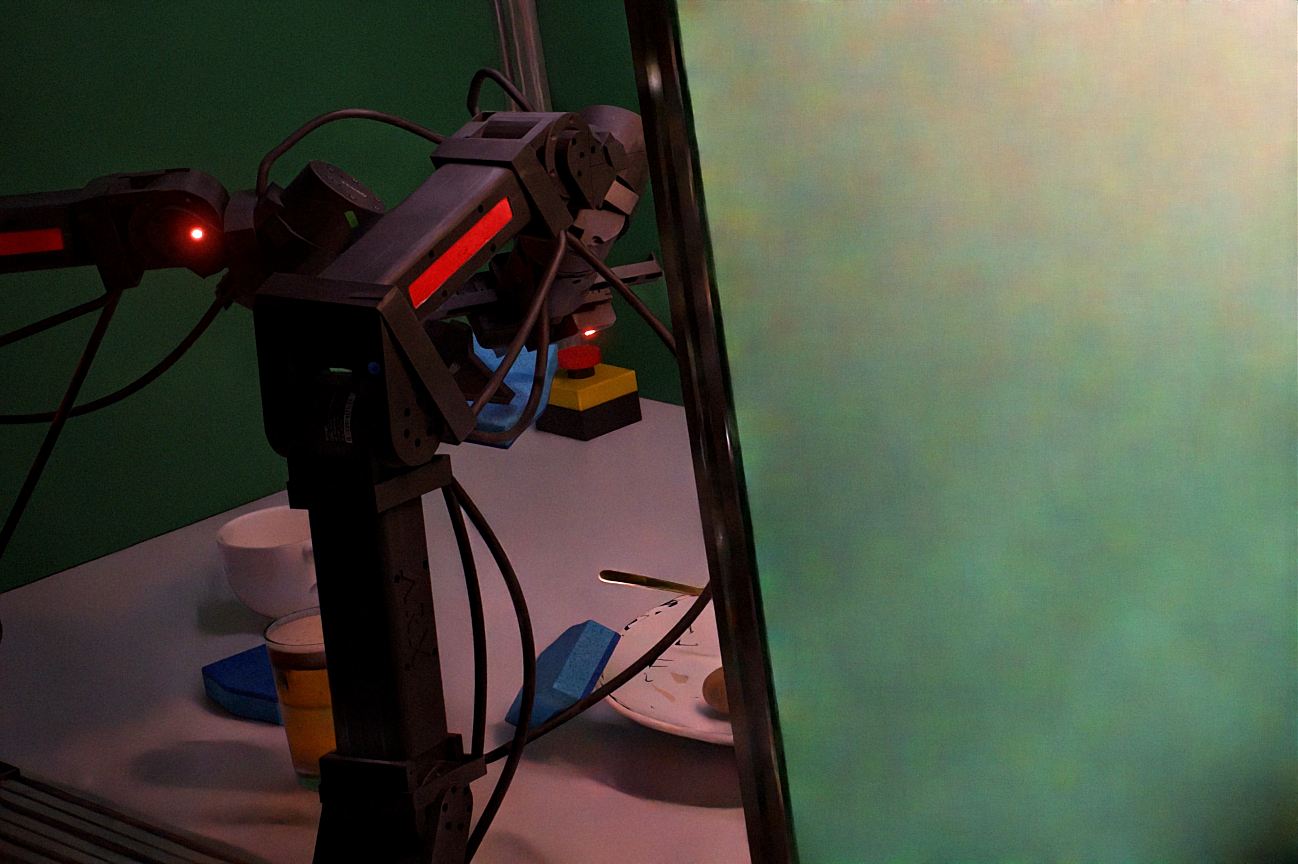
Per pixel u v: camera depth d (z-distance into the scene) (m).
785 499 1.671
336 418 2.004
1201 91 1.849
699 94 1.593
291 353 2.011
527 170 2.140
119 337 2.933
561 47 3.156
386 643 2.035
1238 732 1.953
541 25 3.166
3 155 2.830
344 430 2.003
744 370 1.639
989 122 1.735
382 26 3.080
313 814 2.400
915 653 1.753
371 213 2.323
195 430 3.001
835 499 1.696
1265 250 1.908
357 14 3.059
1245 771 1.963
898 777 1.757
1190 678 1.915
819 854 1.724
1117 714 1.875
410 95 3.113
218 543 2.740
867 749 1.738
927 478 1.740
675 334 1.650
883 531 1.723
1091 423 1.824
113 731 2.578
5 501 2.879
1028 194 1.763
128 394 2.395
